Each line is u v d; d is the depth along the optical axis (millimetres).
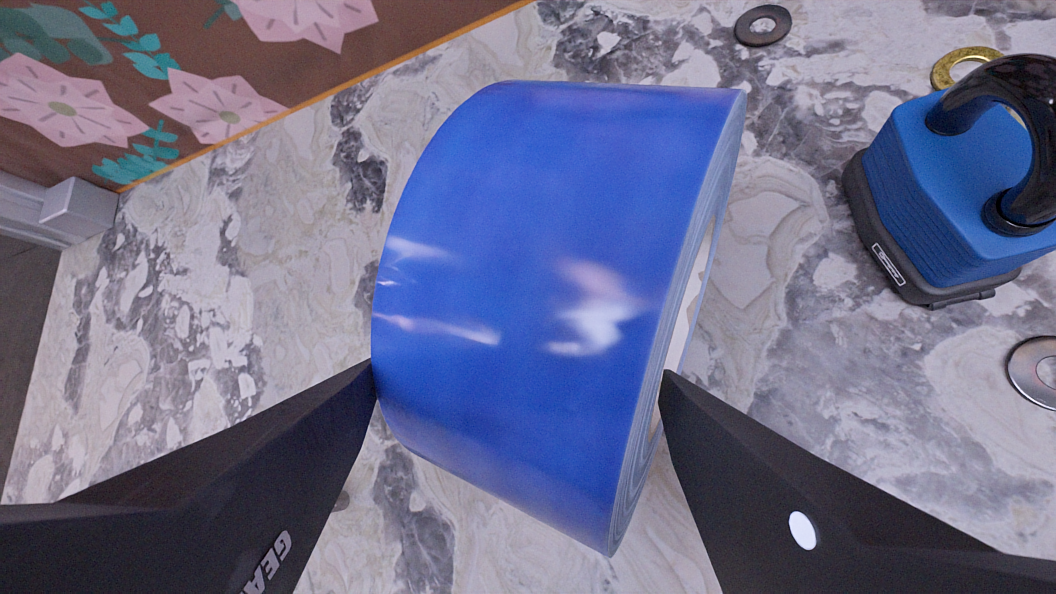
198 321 321
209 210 352
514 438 90
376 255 273
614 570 179
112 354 350
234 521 64
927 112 139
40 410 367
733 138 110
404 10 276
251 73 307
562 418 82
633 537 180
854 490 62
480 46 287
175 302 337
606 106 96
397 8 274
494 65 278
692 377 187
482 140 98
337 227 292
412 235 96
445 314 91
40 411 367
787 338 178
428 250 94
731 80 216
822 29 206
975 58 178
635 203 79
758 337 182
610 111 94
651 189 79
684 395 92
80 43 273
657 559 174
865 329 169
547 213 84
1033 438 144
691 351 190
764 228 192
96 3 251
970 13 184
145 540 51
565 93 105
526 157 92
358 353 258
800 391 171
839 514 57
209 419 289
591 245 79
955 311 160
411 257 96
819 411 168
